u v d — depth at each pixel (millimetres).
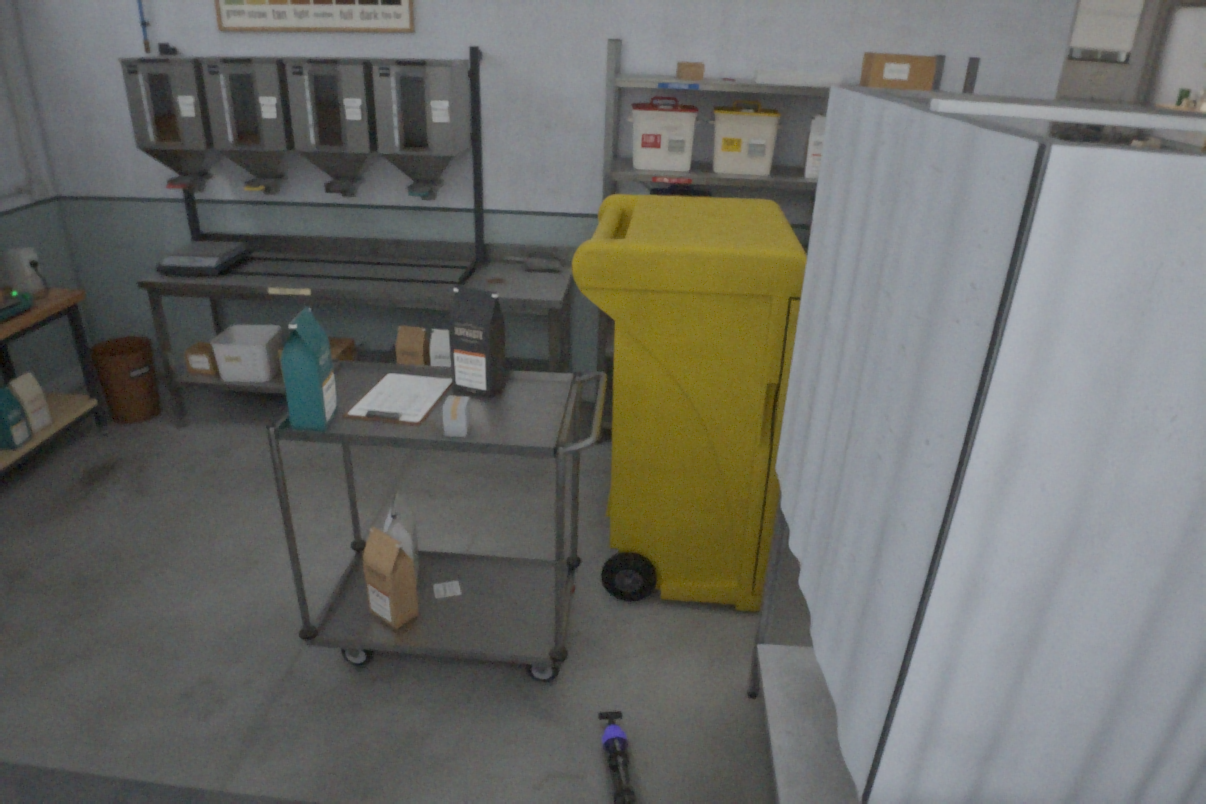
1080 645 972
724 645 2583
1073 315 788
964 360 882
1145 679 995
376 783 2055
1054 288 775
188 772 2052
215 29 3552
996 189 813
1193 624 946
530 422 2143
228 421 3924
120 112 3750
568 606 2509
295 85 3213
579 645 2564
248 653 2469
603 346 3618
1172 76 9427
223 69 3203
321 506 3256
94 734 2145
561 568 2134
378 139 3289
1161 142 9628
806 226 3758
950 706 1036
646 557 2737
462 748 2172
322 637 2320
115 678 2341
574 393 2295
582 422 4042
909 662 1018
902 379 1086
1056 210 740
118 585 2739
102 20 3563
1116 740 1048
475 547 3035
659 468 2555
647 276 2245
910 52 3385
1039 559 911
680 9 3383
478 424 2123
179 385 3754
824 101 3504
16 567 2800
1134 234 741
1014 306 788
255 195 3889
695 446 2505
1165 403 823
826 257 1597
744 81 3201
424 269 3762
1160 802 1092
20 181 3701
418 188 3409
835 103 1605
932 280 993
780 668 2183
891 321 1132
